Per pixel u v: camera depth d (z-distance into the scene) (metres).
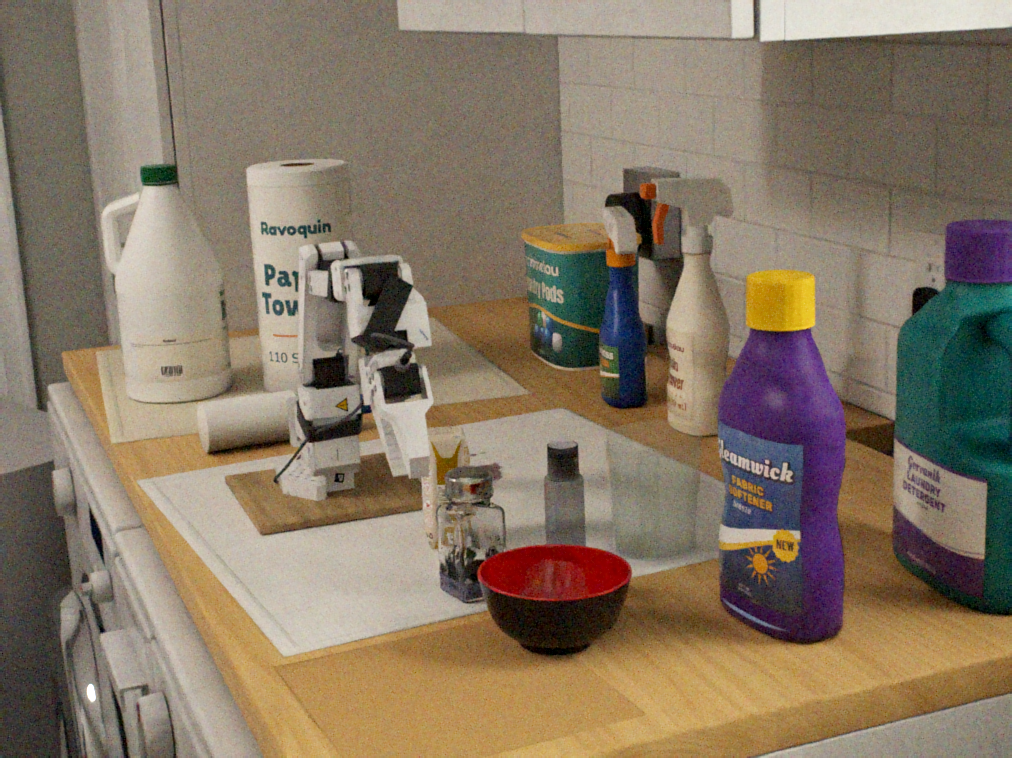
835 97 1.692
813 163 1.750
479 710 1.033
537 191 2.414
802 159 1.770
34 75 2.972
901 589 1.209
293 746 0.996
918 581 1.223
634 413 1.742
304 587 1.264
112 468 1.761
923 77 1.543
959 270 1.150
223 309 1.895
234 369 2.032
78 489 1.855
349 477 1.485
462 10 1.459
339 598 1.238
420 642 1.147
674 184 1.596
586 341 1.934
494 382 1.905
